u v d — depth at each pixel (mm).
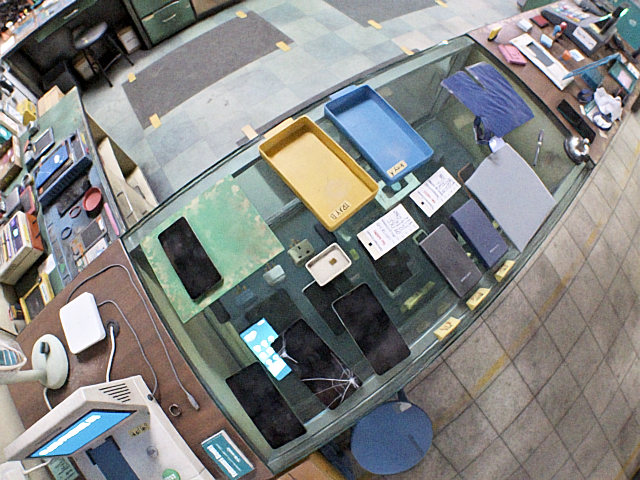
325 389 505
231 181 612
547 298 1444
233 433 489
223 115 1741
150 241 580
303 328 532
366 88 654
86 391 337
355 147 625
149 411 459
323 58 1865
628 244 1523
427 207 598
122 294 555
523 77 715
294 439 480
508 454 1219
